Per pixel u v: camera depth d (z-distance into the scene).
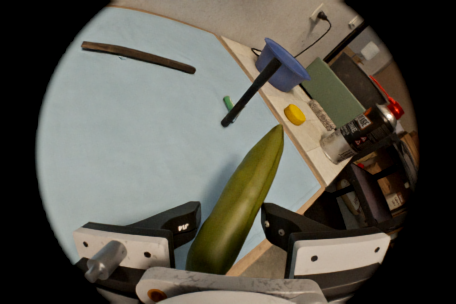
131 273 0.057
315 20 0.690
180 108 0.264
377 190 1.352
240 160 0.276
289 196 0.297
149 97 0.241
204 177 0.220
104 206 0.142
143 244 0.059
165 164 0.199
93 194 0.142
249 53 0.636
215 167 0.239
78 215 0.126
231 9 0.506
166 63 0.291
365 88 0.617
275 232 0.107
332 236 0.062
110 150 0.172
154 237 0.062
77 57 0.203
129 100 0.219
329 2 0.615
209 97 0.314
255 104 0.417
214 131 0.279
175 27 0.419
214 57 0.438
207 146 0.252
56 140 0.143
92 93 0.192
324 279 0.055
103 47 0.227
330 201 1.715
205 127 0.272
